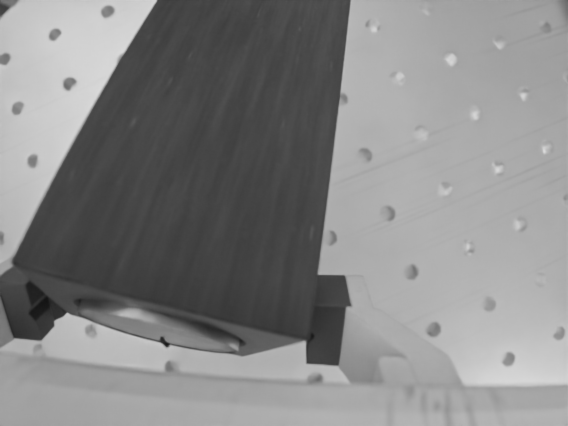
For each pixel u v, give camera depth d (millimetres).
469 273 292
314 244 78
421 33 302
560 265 293
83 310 73
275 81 93
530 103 300
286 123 89
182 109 81
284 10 107
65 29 300
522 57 302
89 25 301
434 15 303
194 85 84
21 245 59
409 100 299
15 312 88
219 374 287
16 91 297
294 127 89
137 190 70
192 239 69
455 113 299
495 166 309
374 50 301
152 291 63
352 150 297
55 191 64
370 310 81
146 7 302
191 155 77
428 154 297
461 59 301
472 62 301
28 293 86
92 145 70
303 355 288
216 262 69
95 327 300
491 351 289
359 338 79
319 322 84
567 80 311
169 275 65
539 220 295
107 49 299
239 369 287
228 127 83
